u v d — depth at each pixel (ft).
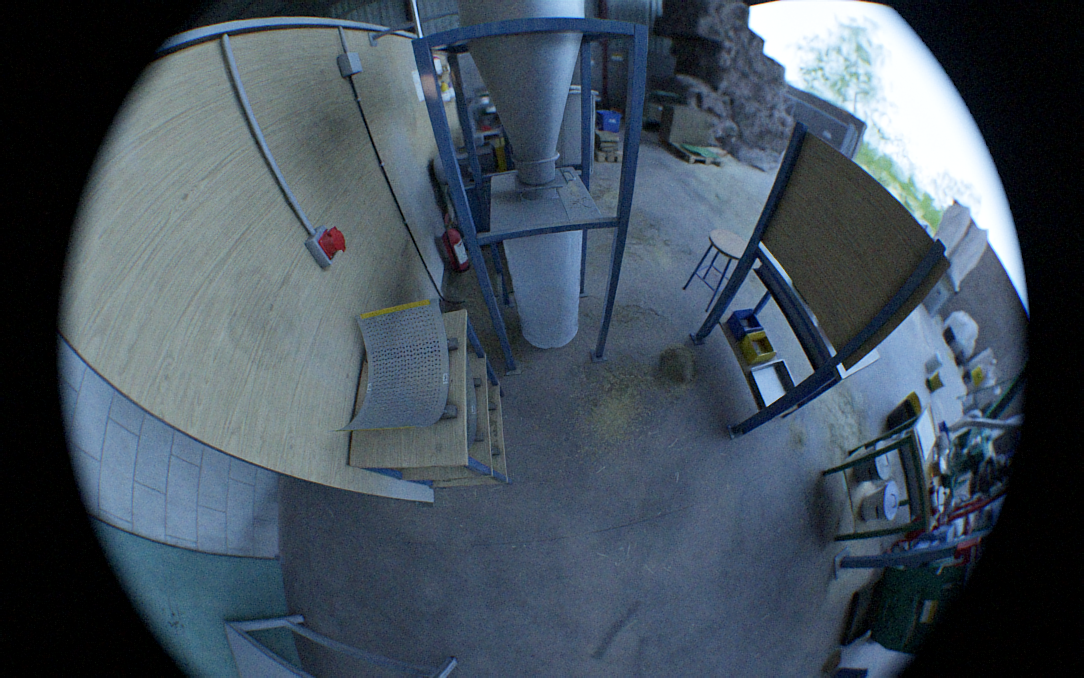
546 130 2.552
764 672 1.464
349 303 2.957
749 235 8.118
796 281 2.819
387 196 4.024
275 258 1.683
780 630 2.035
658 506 4.140
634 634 2.844
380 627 2.863
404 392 2.763
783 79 8.558
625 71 16.287
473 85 16.632
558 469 4.680
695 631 2.644
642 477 4.462
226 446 0.983
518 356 5.986
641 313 6.391
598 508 4.245
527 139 2.637
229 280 1.158
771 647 1.846
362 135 2.947
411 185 5.119
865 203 1.311
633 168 2.453
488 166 6.388
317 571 3.345
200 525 1.593
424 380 2.839
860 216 1.449
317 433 2.067
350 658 2.209
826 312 2.349
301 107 1.506
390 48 3.010
